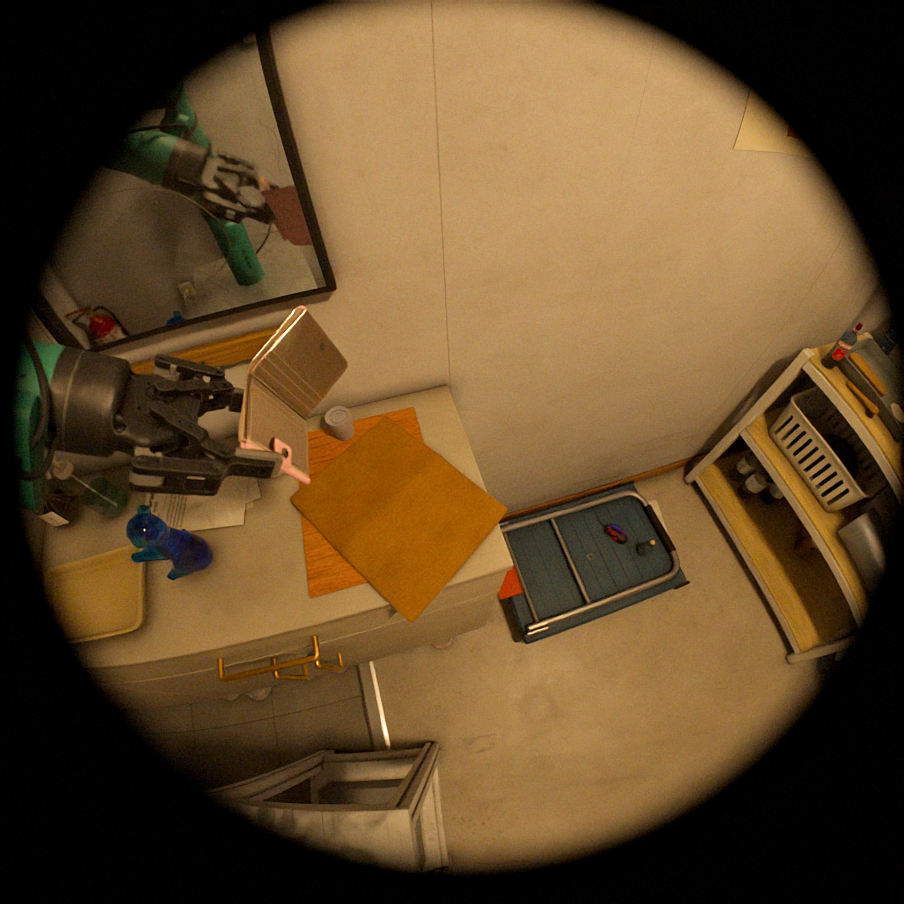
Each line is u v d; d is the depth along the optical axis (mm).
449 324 630
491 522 587
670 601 1338
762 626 1266
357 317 567
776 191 576
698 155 494
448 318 619
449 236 506
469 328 650
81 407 220
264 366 338
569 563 1270
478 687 1206
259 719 1141
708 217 592
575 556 1308
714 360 985
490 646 1276
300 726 1135
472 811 1004
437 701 1183
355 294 535
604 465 1359
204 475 255
